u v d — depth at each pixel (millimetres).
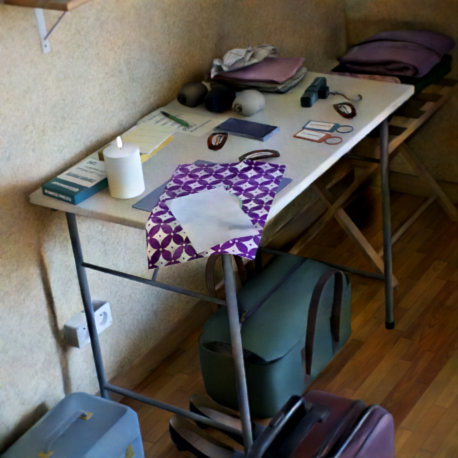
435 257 3438
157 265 2285
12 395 2628
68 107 2587
